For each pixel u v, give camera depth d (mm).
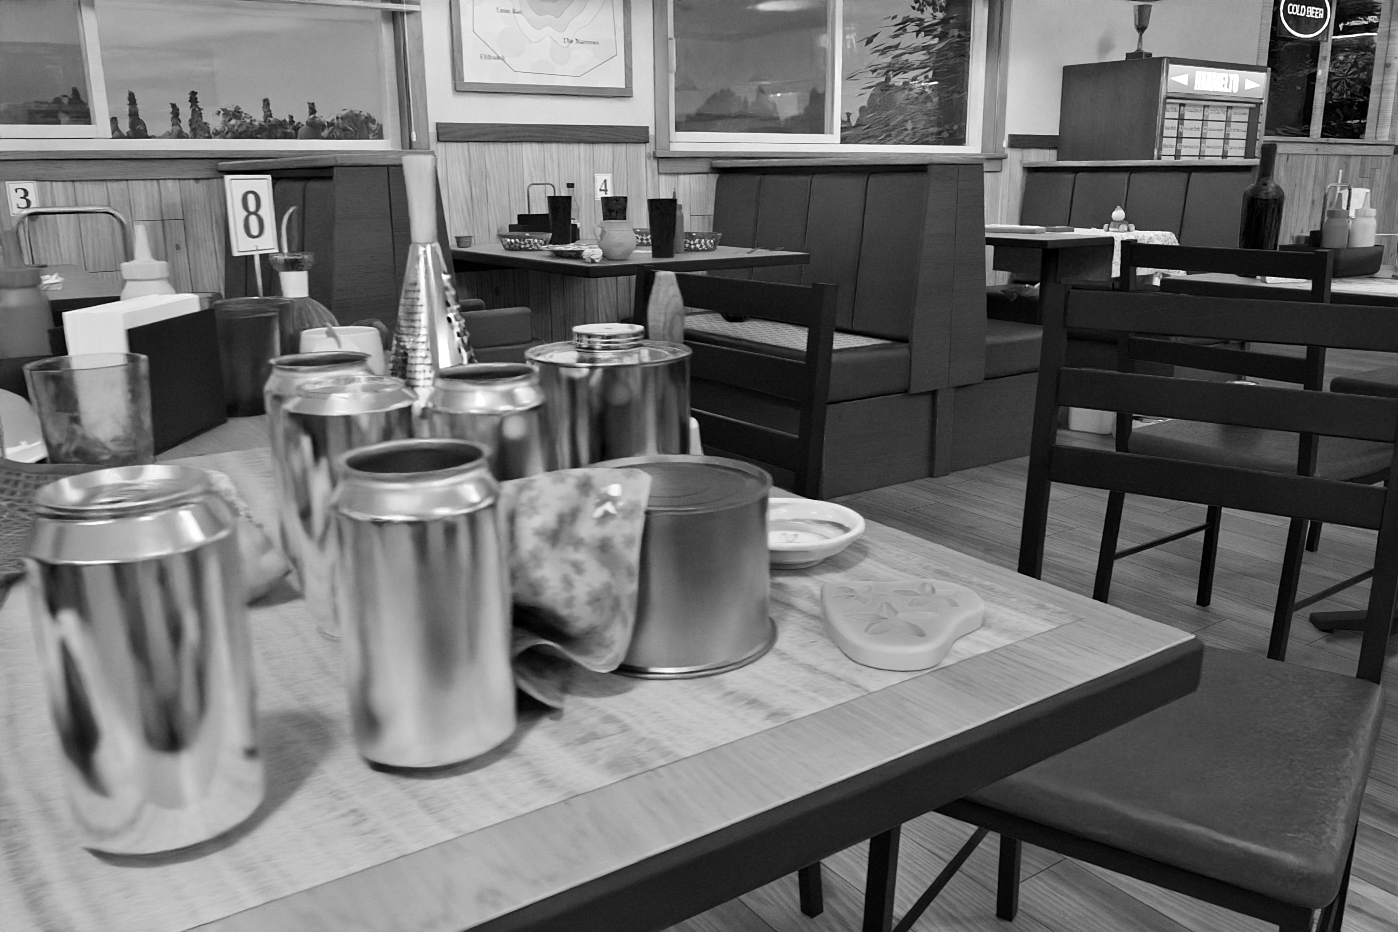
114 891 363
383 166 2452
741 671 523
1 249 2561
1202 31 5881
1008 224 5343
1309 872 846
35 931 343
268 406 641
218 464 909
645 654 517
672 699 496
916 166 3536
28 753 451
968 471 3775
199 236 3348
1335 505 1152
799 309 1343
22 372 1055
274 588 633
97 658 351
